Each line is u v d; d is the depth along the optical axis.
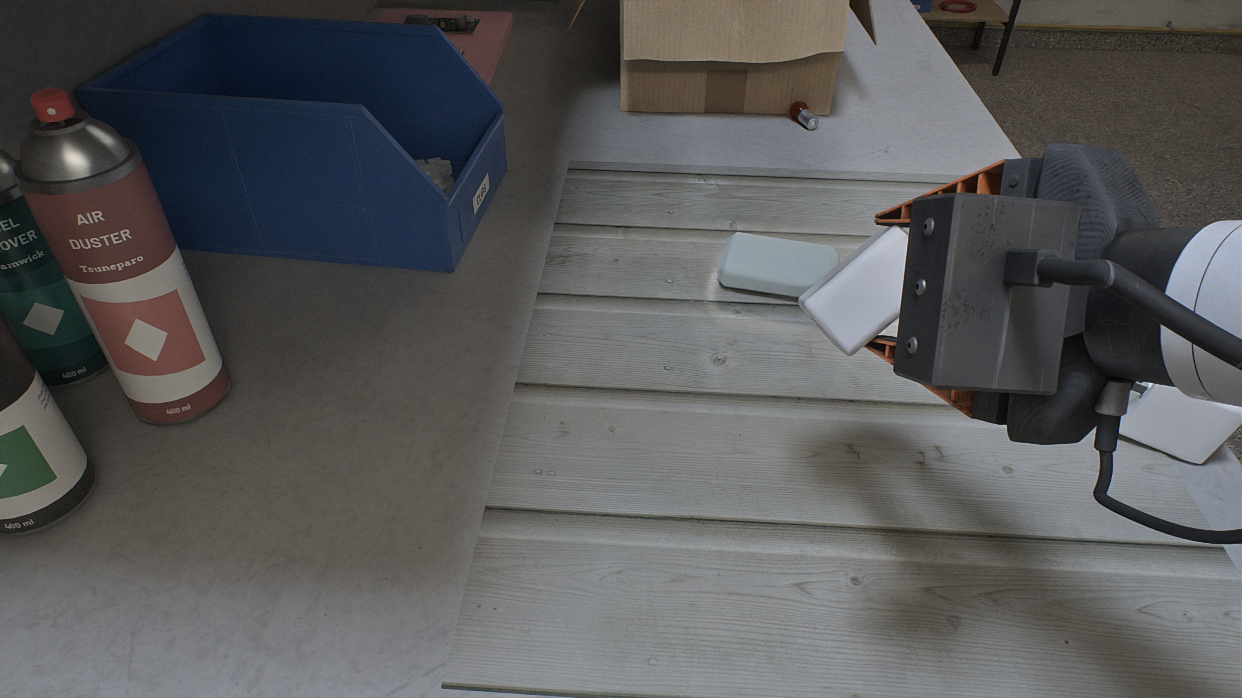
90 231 0.471
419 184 0.671
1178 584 0.474
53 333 0.572
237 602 0.463
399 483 0.533
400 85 0.829
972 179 0.365
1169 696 0.421
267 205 0.705
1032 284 0.255
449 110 0.839
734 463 0.545
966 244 0.268
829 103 0.986
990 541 0.497
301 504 0.518
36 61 0.623
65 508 0.502
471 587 0.468
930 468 0.543
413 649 0.441
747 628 0.450
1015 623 0.453
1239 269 0.253
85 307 0.509
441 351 0.638
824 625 0.451
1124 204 0.306
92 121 0.467
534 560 0.483
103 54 0.696
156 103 0.656
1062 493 0.527
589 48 1.175
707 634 0.446
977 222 0.267
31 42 0.617
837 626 0.451
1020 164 0.338
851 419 0.579
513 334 0.656
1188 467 0.549
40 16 0.625
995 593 0.468
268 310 0.678
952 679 0.427
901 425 0.574
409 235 0.705
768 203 0.820
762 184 0.852
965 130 0.967
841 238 0.769
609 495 0.523
